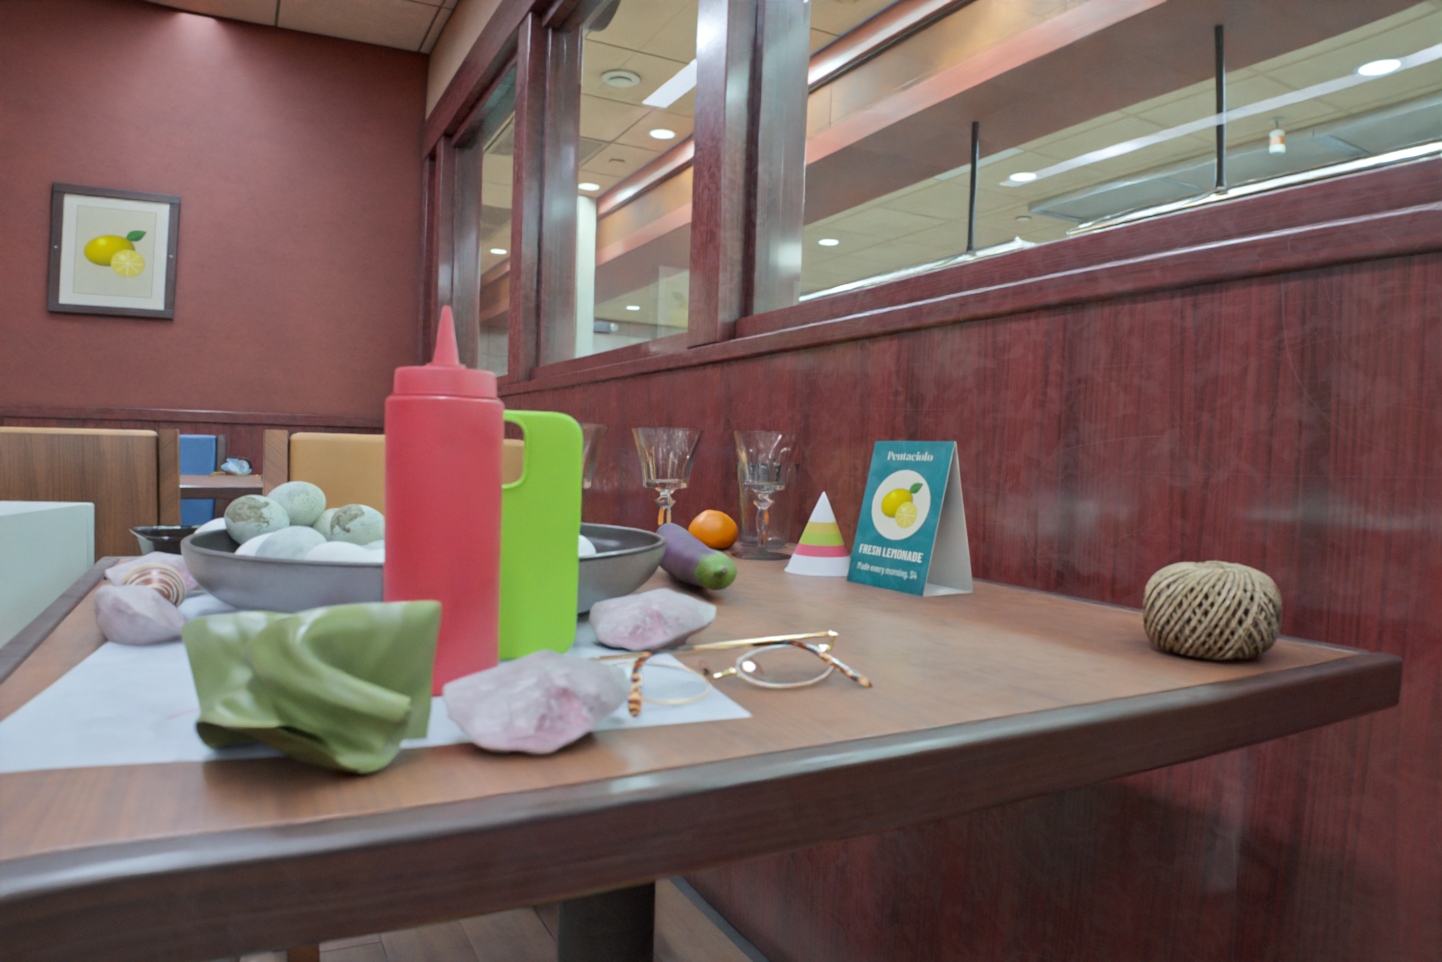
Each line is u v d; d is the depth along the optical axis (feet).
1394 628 2.091
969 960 3.311
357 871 0.867
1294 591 2.314
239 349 12.522
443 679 1.361
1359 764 2.147
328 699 1.038
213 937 0.805
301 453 4.378
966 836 3.347
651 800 1.016
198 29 11.987
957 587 2.651
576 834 0.974
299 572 1.617
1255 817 2.379
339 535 2.201
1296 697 1.628
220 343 12.402
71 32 11.323
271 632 1.074
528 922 4.839
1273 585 1.772
